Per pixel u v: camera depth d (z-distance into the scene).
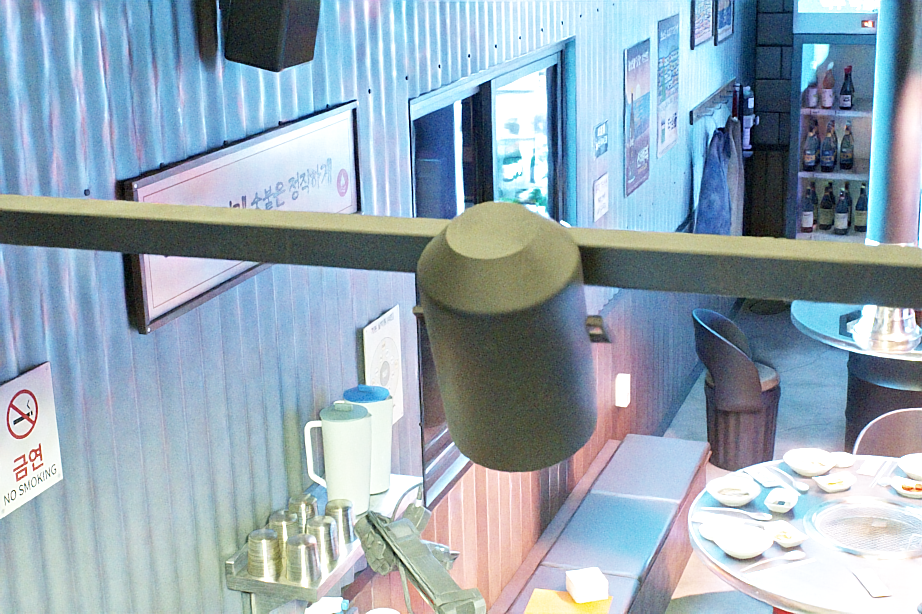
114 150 2.424
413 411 3.787
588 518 5.010
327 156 3.148
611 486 5.266
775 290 0.671
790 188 8.237
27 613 2.277
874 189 3.962
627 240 0.701
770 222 8.954
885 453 5.219
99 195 2.384
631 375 6.131
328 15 3.149
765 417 6.346
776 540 4.156
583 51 5.092
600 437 5.691
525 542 4.812
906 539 4.400
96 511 2.446
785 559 4.090
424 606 3.941
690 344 7.349
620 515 5.026
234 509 2.883
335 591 3.382
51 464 2.282
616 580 4.565
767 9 8.616
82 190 2.322
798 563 4.059
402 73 3.547
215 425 2.802
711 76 7.403
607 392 5.748
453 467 4.157
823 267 0.661
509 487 4.601
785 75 8.683
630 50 5.693
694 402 7.283
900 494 4.492
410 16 3.577
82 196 2.323
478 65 4.050
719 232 7.060
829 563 4.059
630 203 5.908
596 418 0.745
